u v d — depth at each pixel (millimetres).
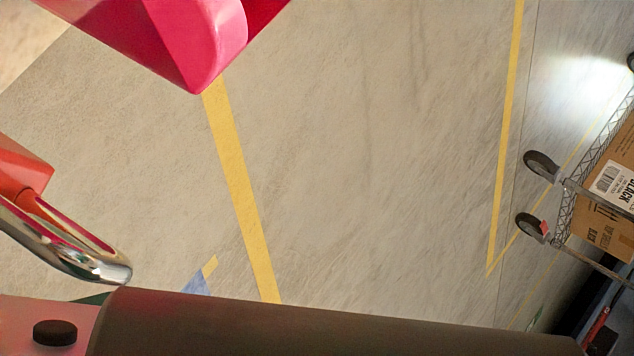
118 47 257
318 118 2029
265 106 1822
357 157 2299
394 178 2572
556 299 5931
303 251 2307
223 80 1659
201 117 1659
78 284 1598
